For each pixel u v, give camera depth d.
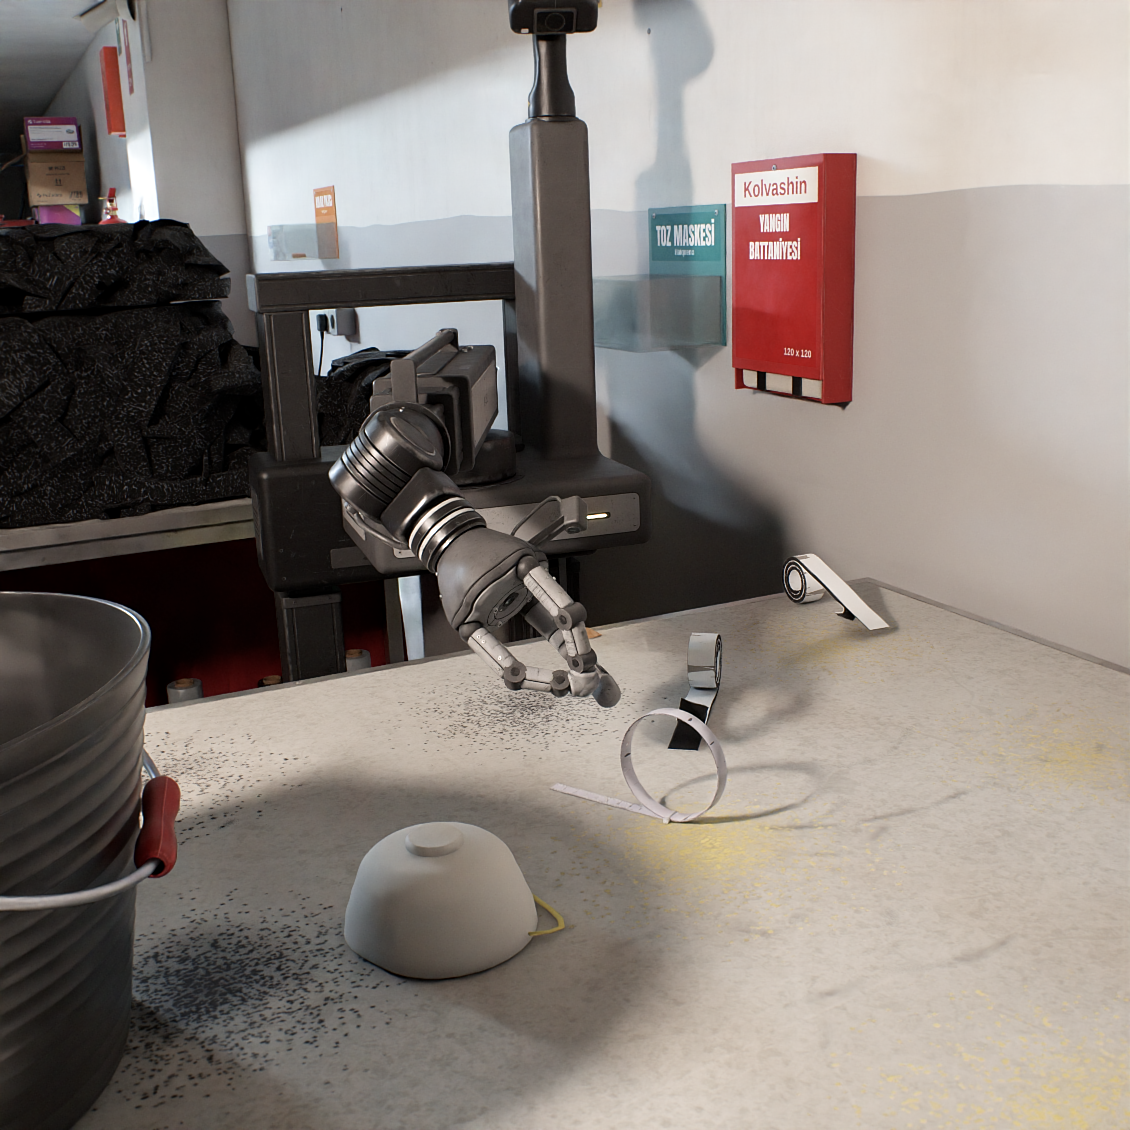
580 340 1.642
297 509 1.648
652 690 1.180
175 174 4.419
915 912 0.783
